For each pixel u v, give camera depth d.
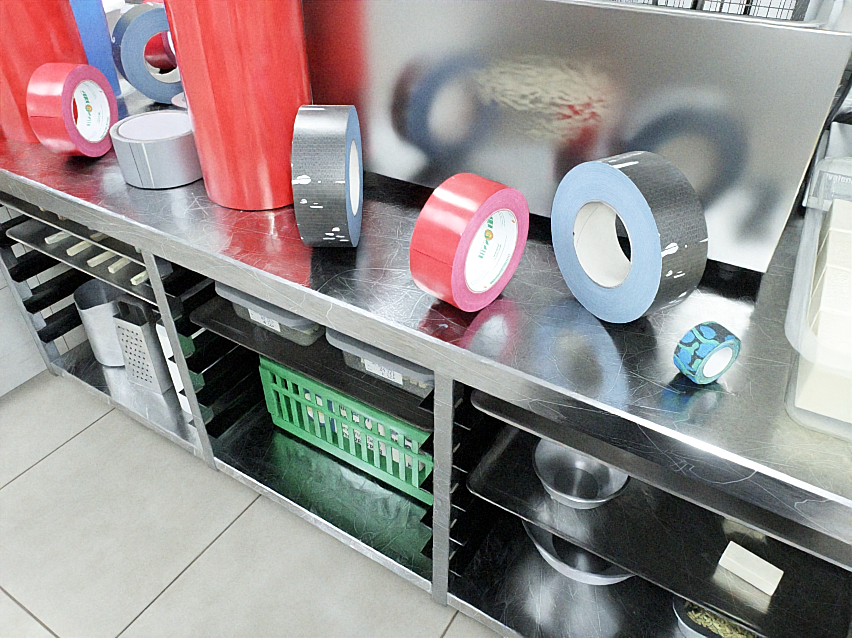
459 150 0.728
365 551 1.191
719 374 0.530
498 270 0.619
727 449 0.476
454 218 0.541
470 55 0.661
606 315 0.590
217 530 1.399
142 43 0.996
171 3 0.650
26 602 1.269
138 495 1.472
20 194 0.869
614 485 0.958
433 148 0.744
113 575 1.315
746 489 0.479
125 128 0.834
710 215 0.625
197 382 1.231
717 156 0.593
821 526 0.460
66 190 0.813
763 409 0.509
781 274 0.663
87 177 0.844
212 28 0.647
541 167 0.688
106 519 1.421
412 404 0.997
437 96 0.706
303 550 1.361
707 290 0.640
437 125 0.725
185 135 0.798
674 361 0.530
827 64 0.514
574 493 0.967
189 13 0.644
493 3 0.622
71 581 1.304
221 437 1.393
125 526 1.407
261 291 0.683
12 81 0.882
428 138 0.740
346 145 0.614
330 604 1.267
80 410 1.686
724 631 1.044
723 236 0.629
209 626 1.231
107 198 0.796
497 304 0.621
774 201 0.588
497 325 0.594
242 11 0.642
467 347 0.569
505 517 1.227
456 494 0.966
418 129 0.741
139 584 1.299
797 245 0.710
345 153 0.608
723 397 0.520
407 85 0.717
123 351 1.472
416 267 0.572
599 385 0.531
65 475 1.517
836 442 0.482
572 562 1.149
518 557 1.160
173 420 1.426
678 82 0.576
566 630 1.055
